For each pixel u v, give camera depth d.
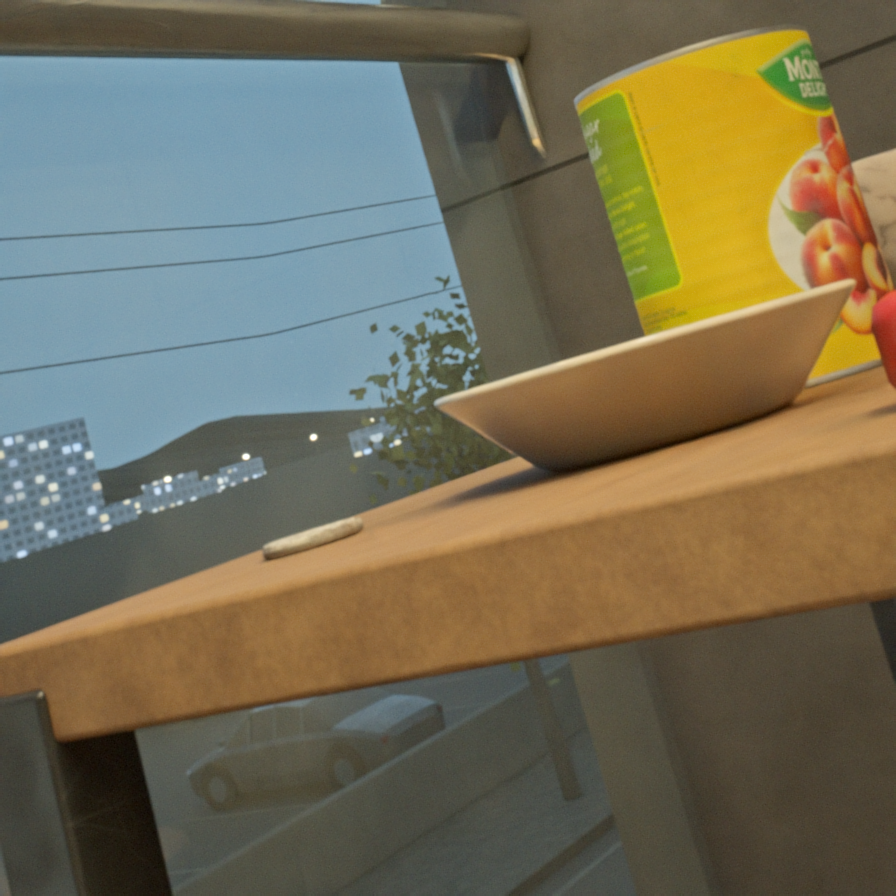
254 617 0.312
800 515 0.246
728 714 1.215
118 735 0.359
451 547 0.285
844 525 0.242
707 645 1.224
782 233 0.458
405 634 0.291
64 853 0.342
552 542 0.272
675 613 0.259
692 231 0.464
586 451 0.374
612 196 0.489
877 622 0.723
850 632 1.158
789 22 1.179
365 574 0.296
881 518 0.239
